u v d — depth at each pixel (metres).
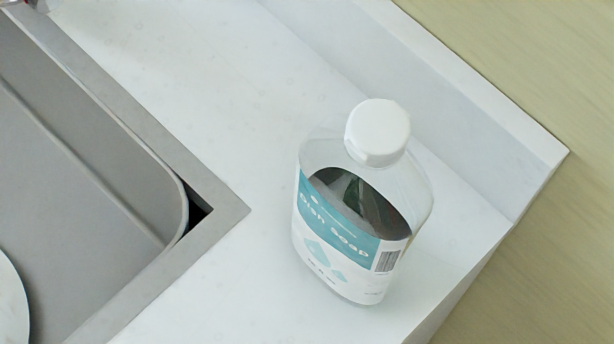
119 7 0.725
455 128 0.634
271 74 0.707
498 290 0.824
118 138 0.718
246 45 0.716
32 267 0.836
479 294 0.864
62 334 0.814
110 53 0.710
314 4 0.661
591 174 0.585
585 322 0.737
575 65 0.520
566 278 0.709
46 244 0.845
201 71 0.706
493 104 0.591
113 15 0.722
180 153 0.679
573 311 0.740
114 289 0.831
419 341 0.837
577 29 0.497
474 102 0.592
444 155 0.674
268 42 0.717
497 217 0.670
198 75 0.705
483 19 0.557
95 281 0.833
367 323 0.638
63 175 0.870
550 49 0.527
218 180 0.672
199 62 0.709
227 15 0.725
